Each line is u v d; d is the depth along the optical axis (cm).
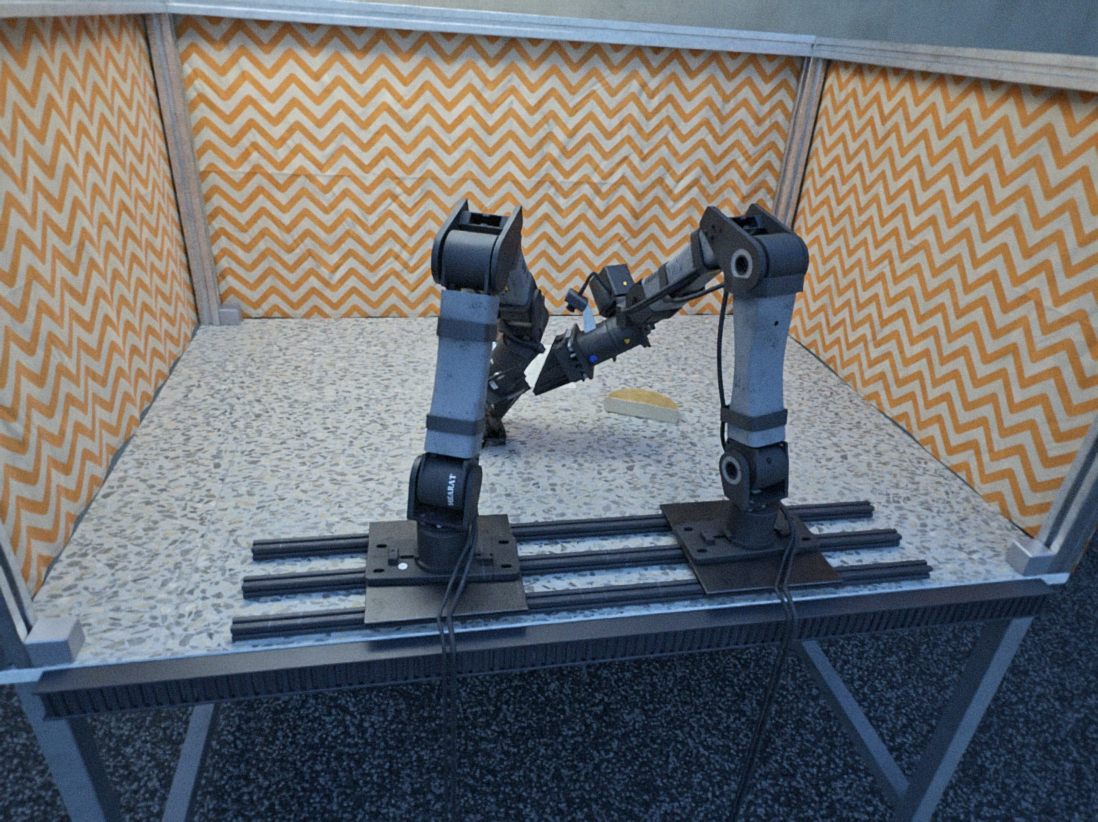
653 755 163.5
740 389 91.8
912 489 119.5
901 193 135.8
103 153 112.2
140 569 91.3
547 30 143.6
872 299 145.2
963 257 121.7
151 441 117.2
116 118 117.6
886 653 195.5
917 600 96.2
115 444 113.5
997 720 178.3
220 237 154.9
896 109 136.5
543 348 113.3
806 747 168.0
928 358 131.0
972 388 120.6
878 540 104.1
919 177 130.9
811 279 167.6
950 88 123.0
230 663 79.8
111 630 82.4
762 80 160.4
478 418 85.6
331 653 81.9
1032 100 107.1
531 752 162.2
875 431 136.4
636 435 129.2
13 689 167.7
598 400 140.1
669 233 174.0
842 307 156.2
